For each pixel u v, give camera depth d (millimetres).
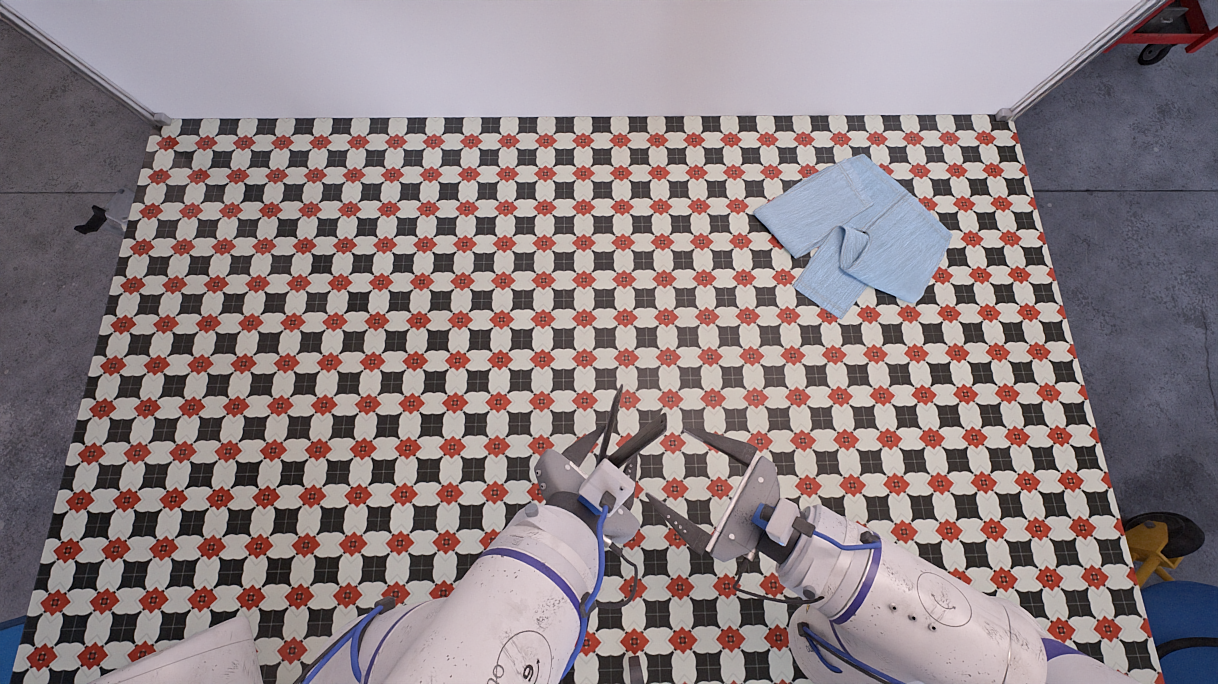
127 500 713
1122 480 1472
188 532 703
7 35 1823
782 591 695
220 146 866
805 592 381
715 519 719
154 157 858
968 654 338
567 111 878
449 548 703
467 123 886
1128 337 1588
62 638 667
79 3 650
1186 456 1493
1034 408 768
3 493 1414
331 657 309
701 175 866
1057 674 364
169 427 740
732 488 730
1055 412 767
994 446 752
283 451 734
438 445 740
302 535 705
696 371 775
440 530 709
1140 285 1636
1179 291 1632
